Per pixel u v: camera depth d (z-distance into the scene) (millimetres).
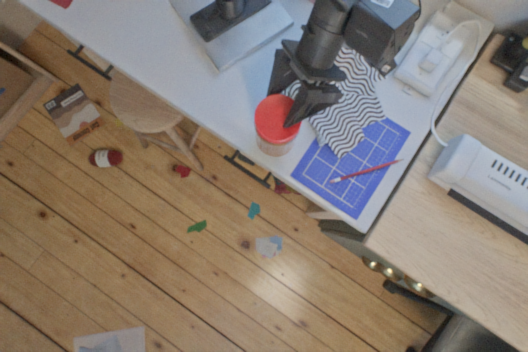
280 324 1293
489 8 682
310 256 1337
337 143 628
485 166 575
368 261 1028
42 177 1389
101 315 1299
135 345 1277
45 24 1505
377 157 627
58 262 1332
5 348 1281
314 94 411
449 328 879
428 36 644
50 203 1371
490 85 669
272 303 1306
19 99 1362
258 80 655
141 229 1354
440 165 600
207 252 1339
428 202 630
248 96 650
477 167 575
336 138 629
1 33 1393
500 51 669
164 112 970
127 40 669
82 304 1306
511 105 662
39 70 1342
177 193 1379
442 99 649
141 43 668
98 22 676
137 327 1289
